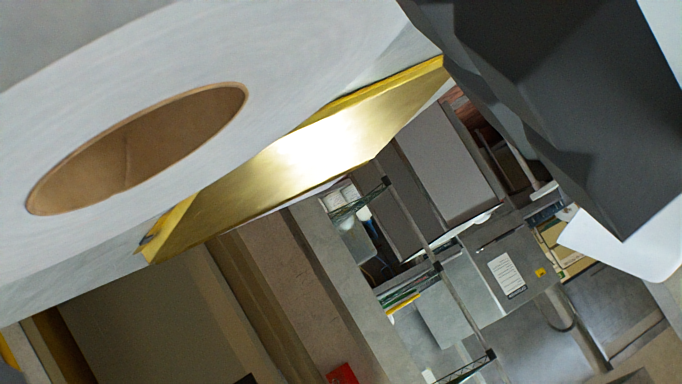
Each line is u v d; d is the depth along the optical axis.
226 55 0.191
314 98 0.253
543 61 0.063
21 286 1.390
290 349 4.527
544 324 9.344
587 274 9.876
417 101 1.604
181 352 4.818
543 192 6.677
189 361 4.803
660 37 0.065
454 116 5.893
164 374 4.897
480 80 0.079
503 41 0.065
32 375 3.861
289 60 0.214
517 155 6.766
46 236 0.236
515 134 0.081
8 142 0.172
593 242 1.158
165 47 0.171
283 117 0.254
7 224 0.212
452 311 8.340
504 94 0.069
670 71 0.068
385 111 1.546
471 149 5.881
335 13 0.203
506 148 10.092
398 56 1.366
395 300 4.724
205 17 0.169
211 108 0.232
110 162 0.235
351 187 7.860
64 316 5.170
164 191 0.256
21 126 0.168
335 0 0.196
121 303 4.956
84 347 5.137
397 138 5.531
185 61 0.182
